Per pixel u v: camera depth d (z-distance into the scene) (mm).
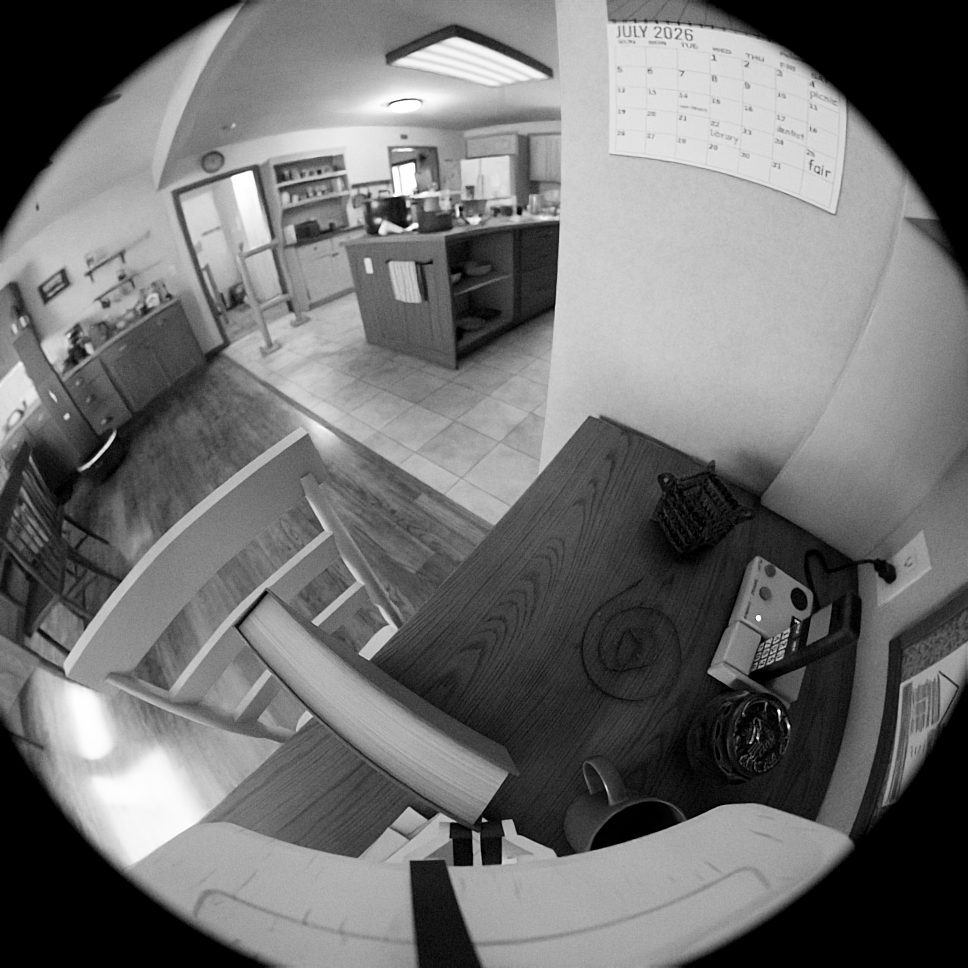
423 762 112
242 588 1166
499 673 311
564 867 53
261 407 2108
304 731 264
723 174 219
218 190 3270
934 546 145
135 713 704
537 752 251
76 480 1796
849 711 180
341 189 3028
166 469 1740
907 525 214
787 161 148
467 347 2208
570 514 444
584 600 360
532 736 263
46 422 1358
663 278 370
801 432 346
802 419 336
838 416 265
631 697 278
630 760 232
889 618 192
